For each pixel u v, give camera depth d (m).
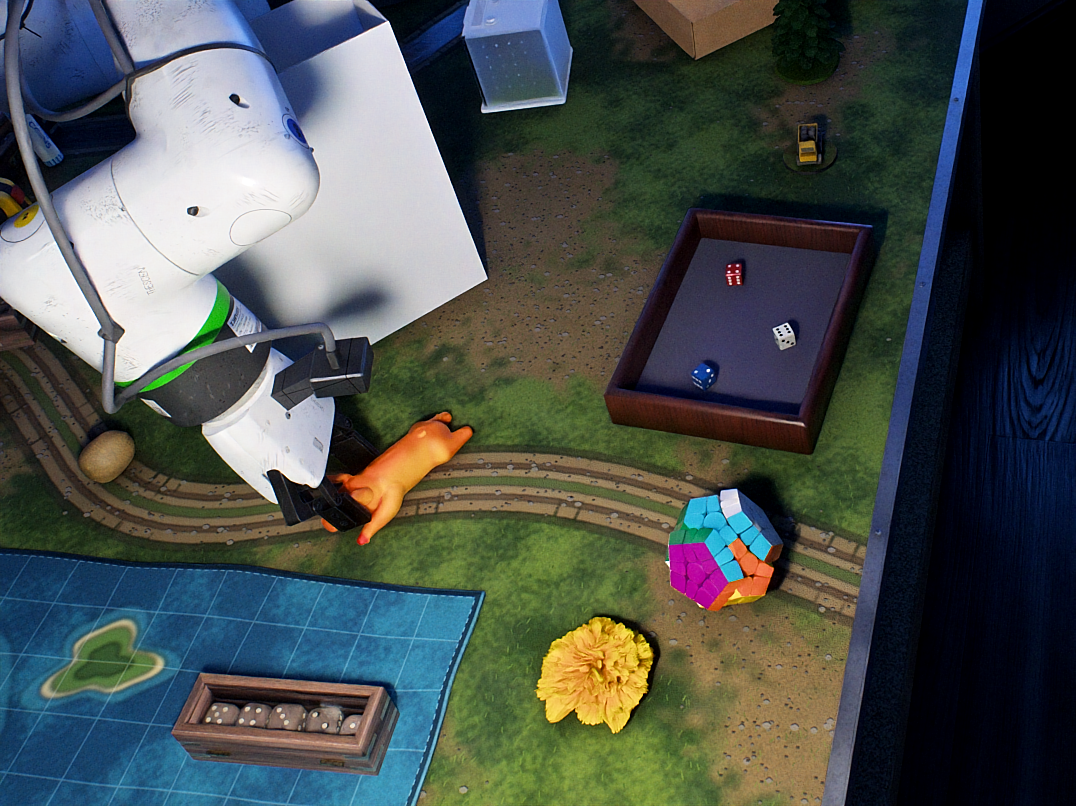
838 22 1.631
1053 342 2.395
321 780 1.041
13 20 0.867
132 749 1.088
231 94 0.955
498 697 1.067
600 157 1.522
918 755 1.914
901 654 1.773
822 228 1.324
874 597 1.072
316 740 1.015
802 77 1.559
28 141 0.860
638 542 1.146
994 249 2.579
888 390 1.218
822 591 1.085
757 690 1.035
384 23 1.192
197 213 0.944
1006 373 2.363
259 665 1.122
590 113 1.583
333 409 1.178
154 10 0.979
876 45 1.586
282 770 1.053
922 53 1.560
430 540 1.184
